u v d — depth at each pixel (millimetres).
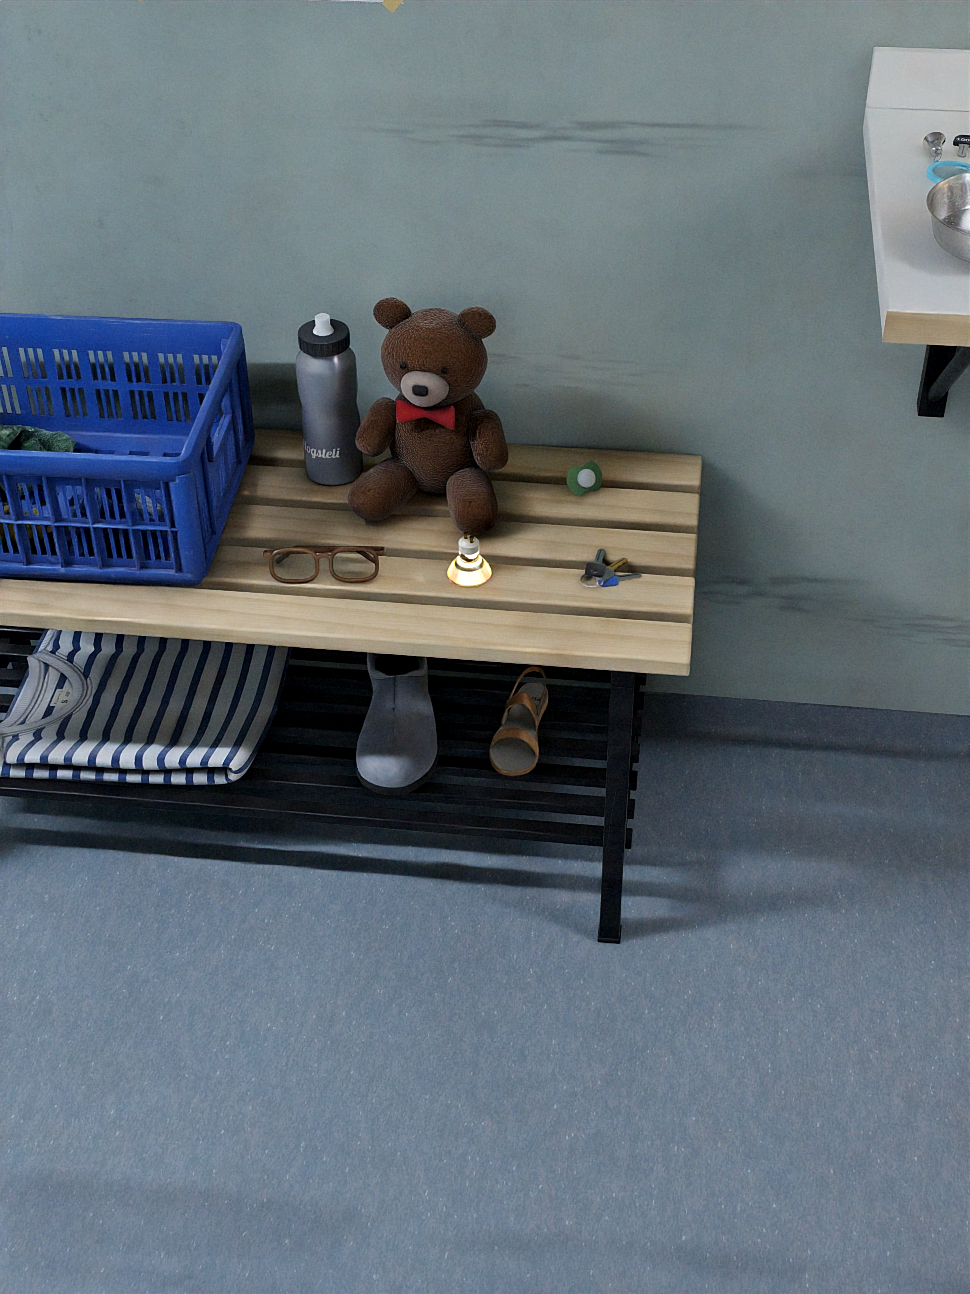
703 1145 1883
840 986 2051
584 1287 1755
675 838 2242
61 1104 1933
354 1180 1854
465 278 2007
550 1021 2015
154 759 2098
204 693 2219
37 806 2298
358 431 1979
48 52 1897
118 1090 1946
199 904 2161
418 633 1841
